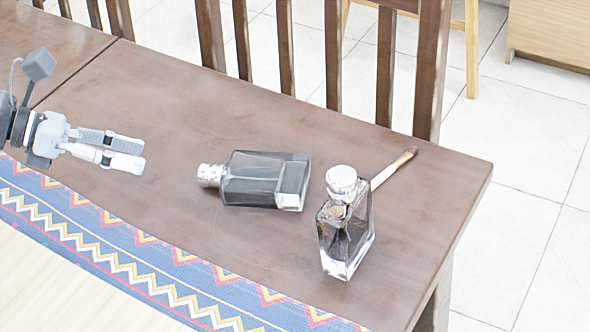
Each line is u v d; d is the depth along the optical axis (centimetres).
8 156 79.7
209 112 86.7
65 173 78.0
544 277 151.1
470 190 75.6
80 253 68.2
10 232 68.0
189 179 77.4
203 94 89.6
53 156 65.9
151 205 74.2
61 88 91.0
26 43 99.9
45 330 58.6
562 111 196.2
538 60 213.9
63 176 77.6
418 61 88.4
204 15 104.5
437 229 71.3
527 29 200.8
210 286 65.3
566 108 197.2
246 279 66.1
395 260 68.2
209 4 103.3
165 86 91.0
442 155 80.1
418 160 79.5
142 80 92.2
